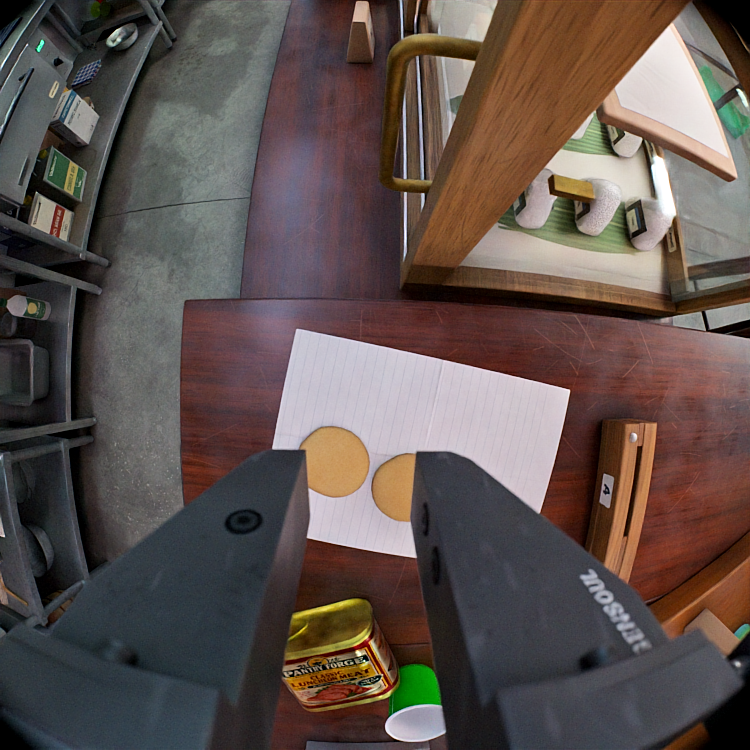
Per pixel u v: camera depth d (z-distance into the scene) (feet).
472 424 0.908
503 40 0.237
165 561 0.175
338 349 0.903
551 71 0.257
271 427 0.904
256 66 4.344
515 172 0.477
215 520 0.217
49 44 1.846
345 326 0.906
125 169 4.327
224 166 4.350
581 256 1.240
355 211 1.363
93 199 3.635
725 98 2.502
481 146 0.423
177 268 4.349
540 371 0.912
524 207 1.115
